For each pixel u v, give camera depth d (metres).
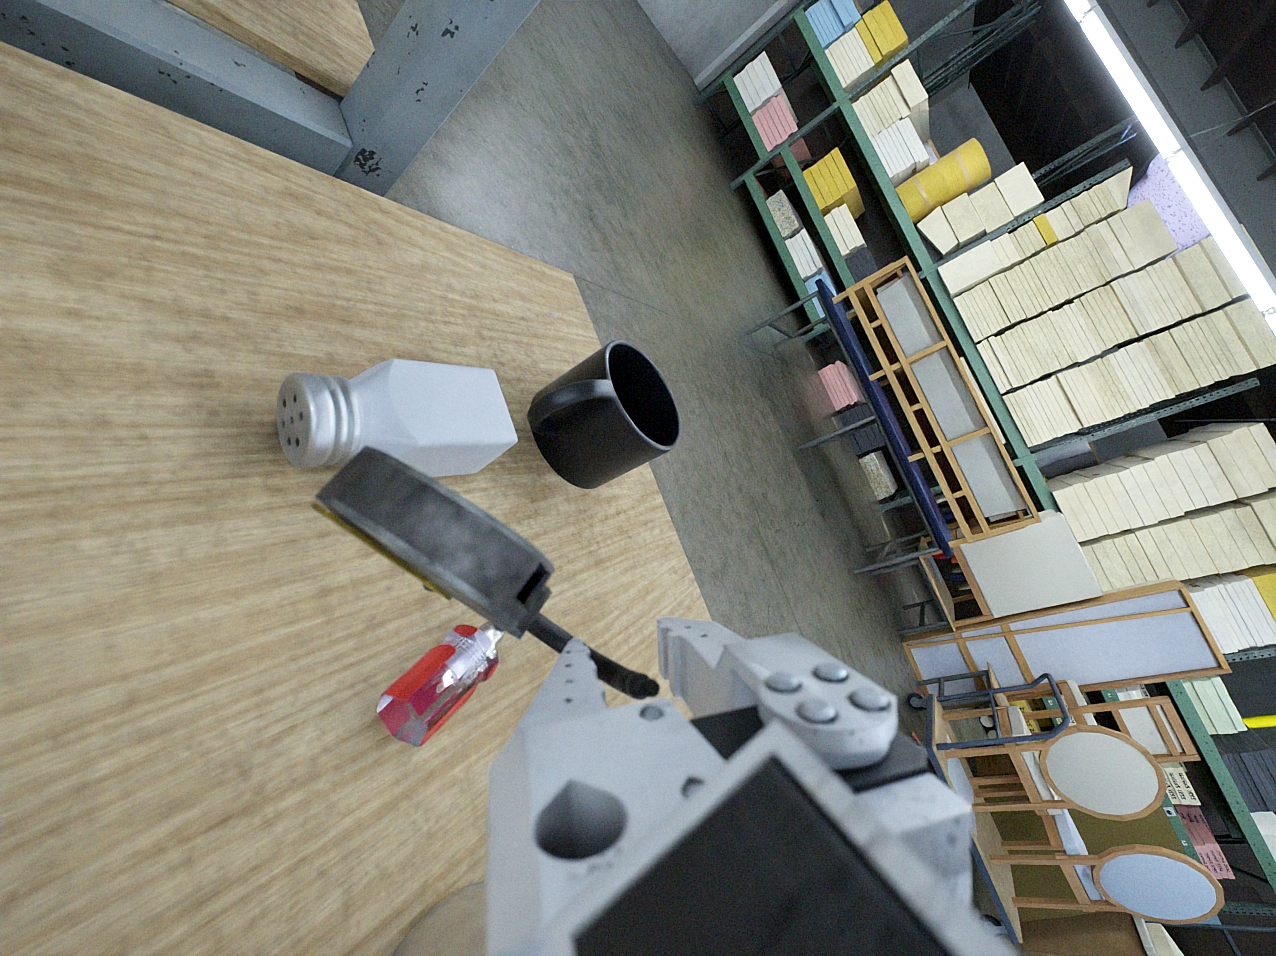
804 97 7.940
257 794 0.171
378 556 0.236
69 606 0.154
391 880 0.192
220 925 0.153
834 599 3.479
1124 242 5.181
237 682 0.178
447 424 0.238
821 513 4.109
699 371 3.104
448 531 0.091
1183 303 5.042
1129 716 3.411
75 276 0.187
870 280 4.002
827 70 6.529
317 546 0.217
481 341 0.354
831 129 7.780
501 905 0.058
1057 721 5.858
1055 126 10.065
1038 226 5.586
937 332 3.873
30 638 0.146
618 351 0.371
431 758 0.220
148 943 0.141
